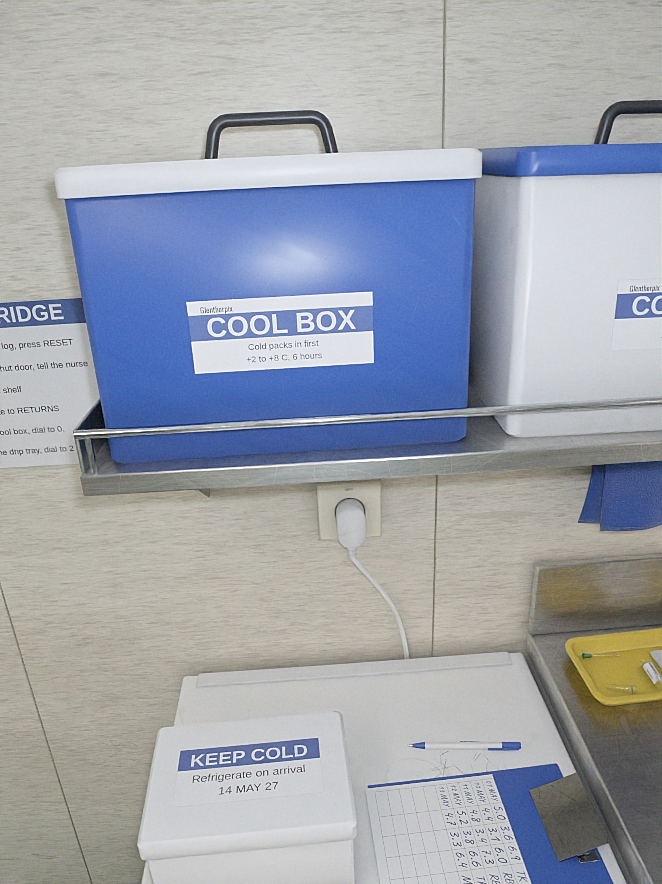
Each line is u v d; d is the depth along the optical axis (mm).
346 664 982
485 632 999
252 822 633
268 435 585
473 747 831
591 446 586
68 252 753
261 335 550
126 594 937
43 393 813
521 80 709
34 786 1075
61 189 492
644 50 703
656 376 585
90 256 515
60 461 849
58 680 991
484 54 697
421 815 749
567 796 747
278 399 573
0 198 726
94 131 705
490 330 642
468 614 984
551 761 812
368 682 952
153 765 700
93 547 905
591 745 795
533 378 581
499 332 611
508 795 768
